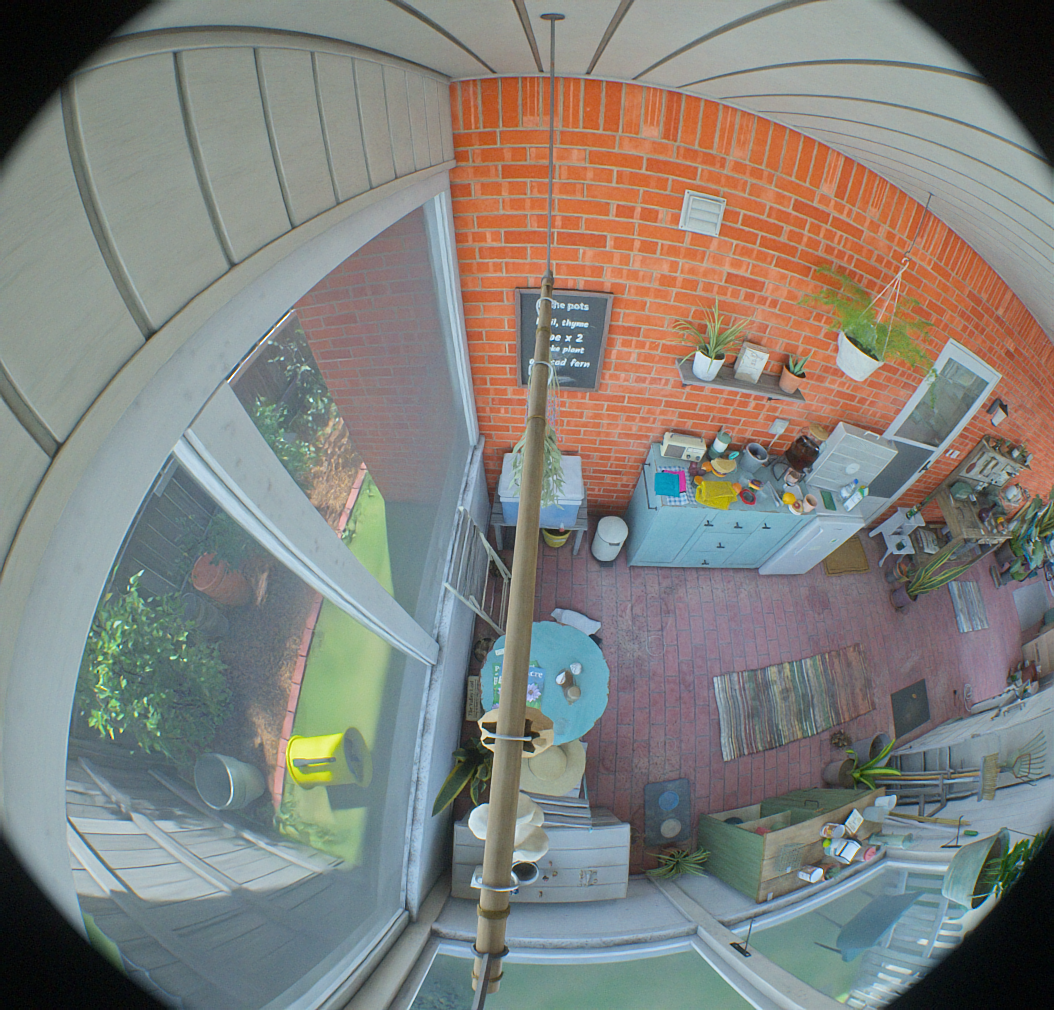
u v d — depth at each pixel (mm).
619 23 237
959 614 2014
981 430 1398
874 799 883
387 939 571
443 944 685
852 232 880
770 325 1387
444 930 758
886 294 1037
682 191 985
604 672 1545
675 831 1520
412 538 1257
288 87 217
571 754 1525
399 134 561
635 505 2500
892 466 1981
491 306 1513
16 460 85
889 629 2114
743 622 2318
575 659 1584
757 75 304
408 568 1225
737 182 896
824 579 2456
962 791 617
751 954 399
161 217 166
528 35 339
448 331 1480
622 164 940
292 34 143
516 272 1368
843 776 1406
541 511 2205
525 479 387
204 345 305
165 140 115
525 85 712
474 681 2058
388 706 1017
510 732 248
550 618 2403
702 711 1987
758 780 1655
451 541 1796
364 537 887
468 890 1062
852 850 660
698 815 1581
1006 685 1322
